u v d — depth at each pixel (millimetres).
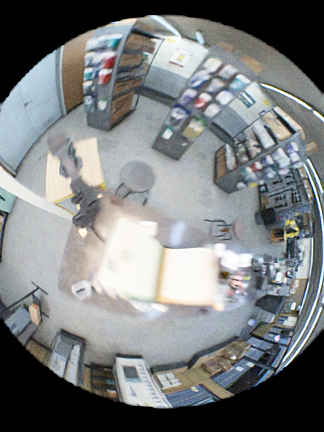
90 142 685
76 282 426
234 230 1424
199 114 1140
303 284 2549
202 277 453
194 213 2059
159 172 1957
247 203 3002
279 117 943
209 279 457
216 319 1756
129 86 1138
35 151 990
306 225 2132
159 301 422
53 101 706
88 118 1388
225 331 1767
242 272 922
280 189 2832
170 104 2630
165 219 724
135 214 657
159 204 1827
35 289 589
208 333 1585
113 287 274
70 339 486
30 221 891
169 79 1745
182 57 929
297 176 2066
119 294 271
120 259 338
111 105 1180
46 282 813
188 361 1125
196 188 2212
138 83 1254
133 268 352
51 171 521
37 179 1027
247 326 2176
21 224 773
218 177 2366
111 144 1705
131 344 1008
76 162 584
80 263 469
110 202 613
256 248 2830
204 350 1372
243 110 1935
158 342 1188
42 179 1081
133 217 649
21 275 537
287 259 3008
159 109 2466
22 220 796
